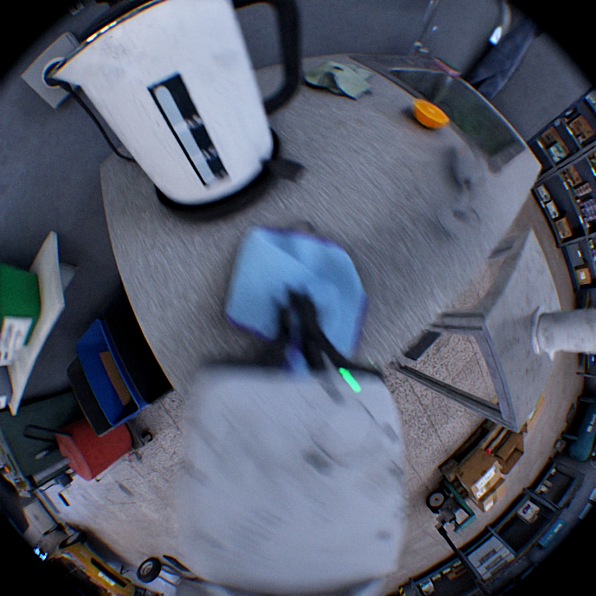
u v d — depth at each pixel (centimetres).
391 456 6.0
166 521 88.6
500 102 44.2
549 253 117.6
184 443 101.4
